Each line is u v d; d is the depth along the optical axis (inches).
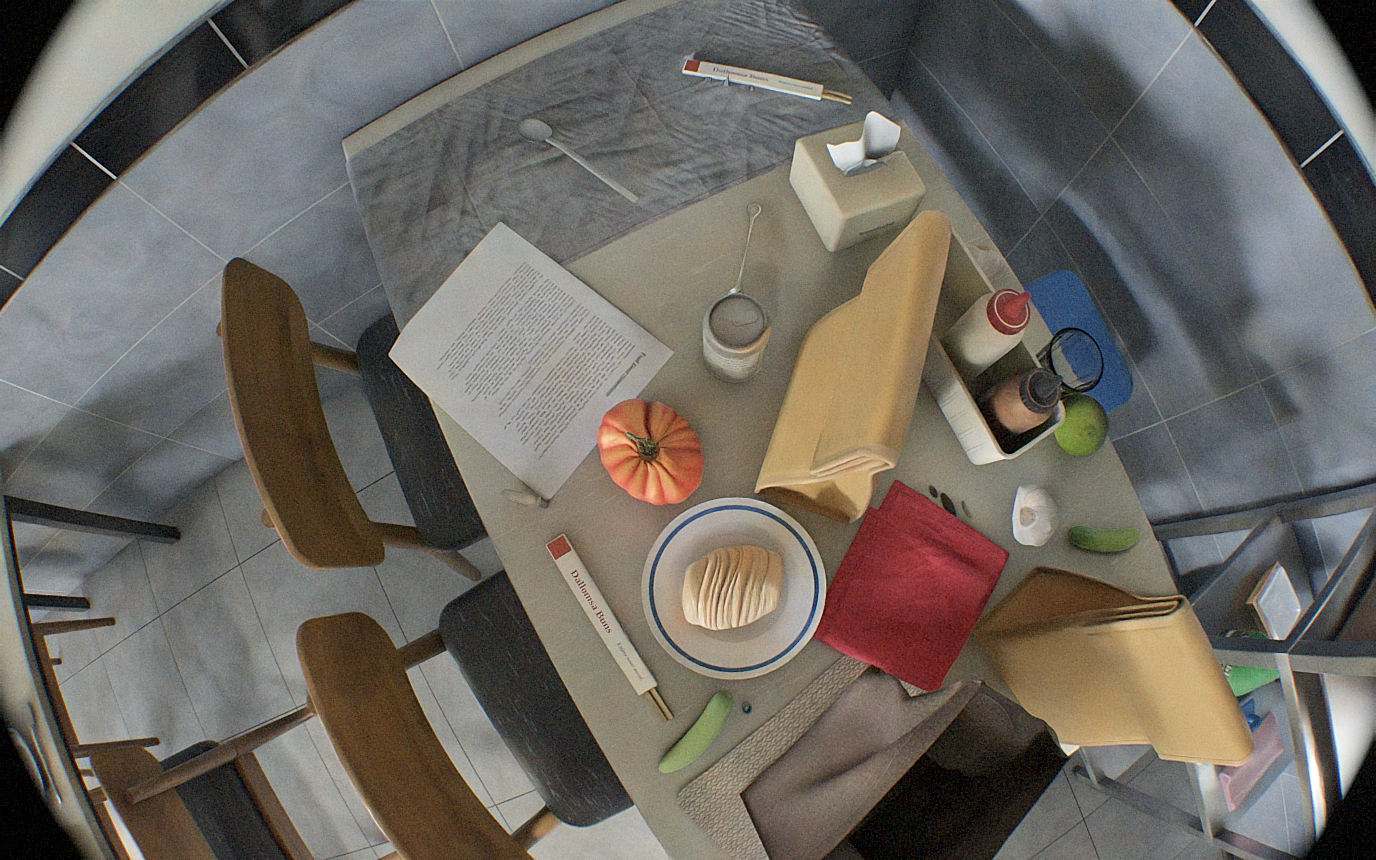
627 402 27.10
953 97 51.32
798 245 30.89
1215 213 30.92
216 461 56.53
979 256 28.53
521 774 53.01
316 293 45.02
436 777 29.00
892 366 16.28
